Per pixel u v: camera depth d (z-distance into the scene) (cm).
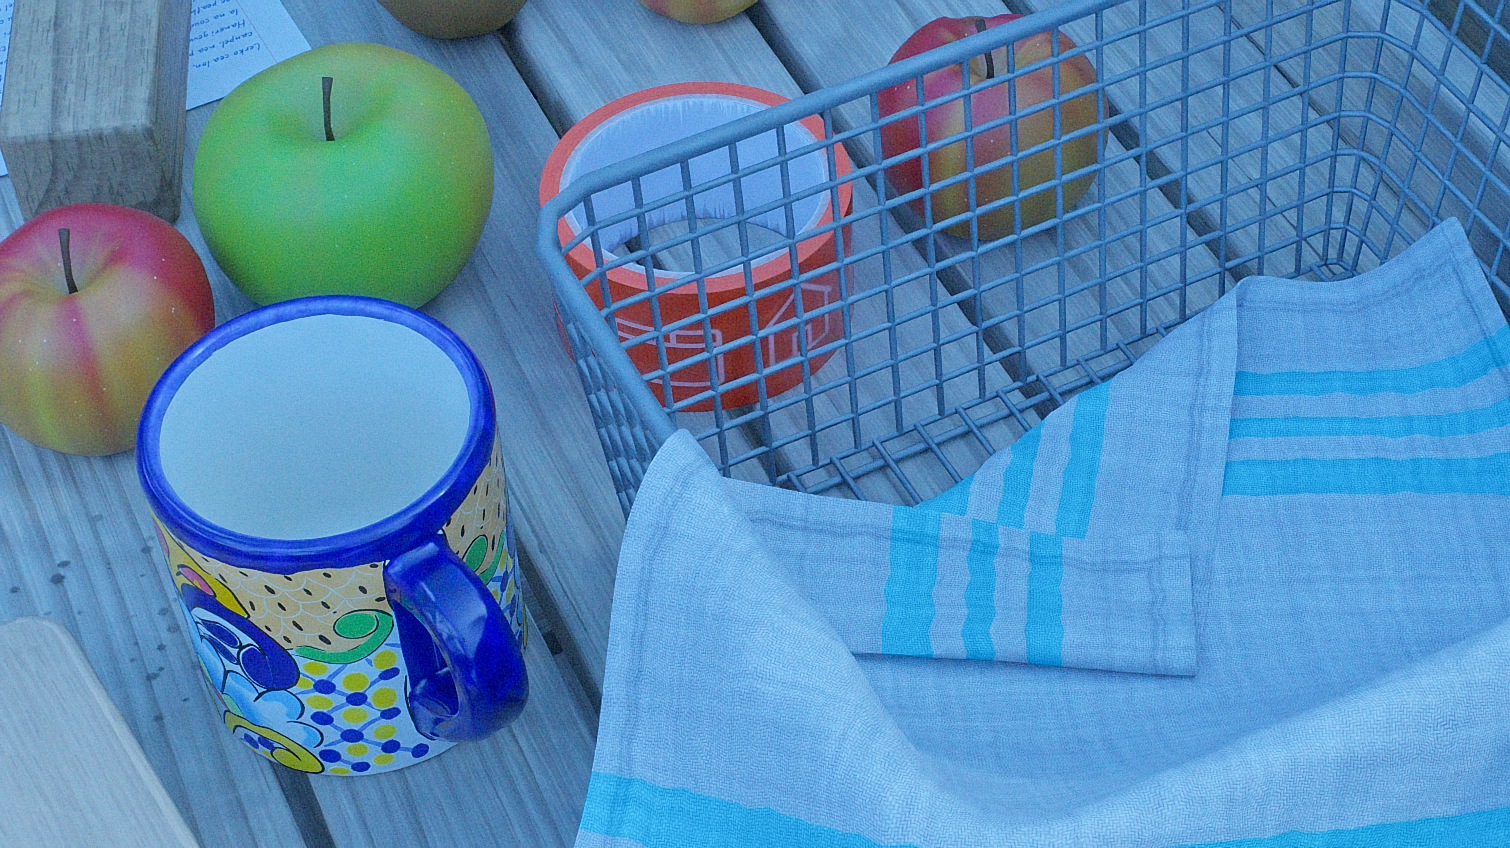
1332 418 80.1
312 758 73.1
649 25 94.7
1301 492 78.2
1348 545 76.8
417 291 82.2
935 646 74.0
